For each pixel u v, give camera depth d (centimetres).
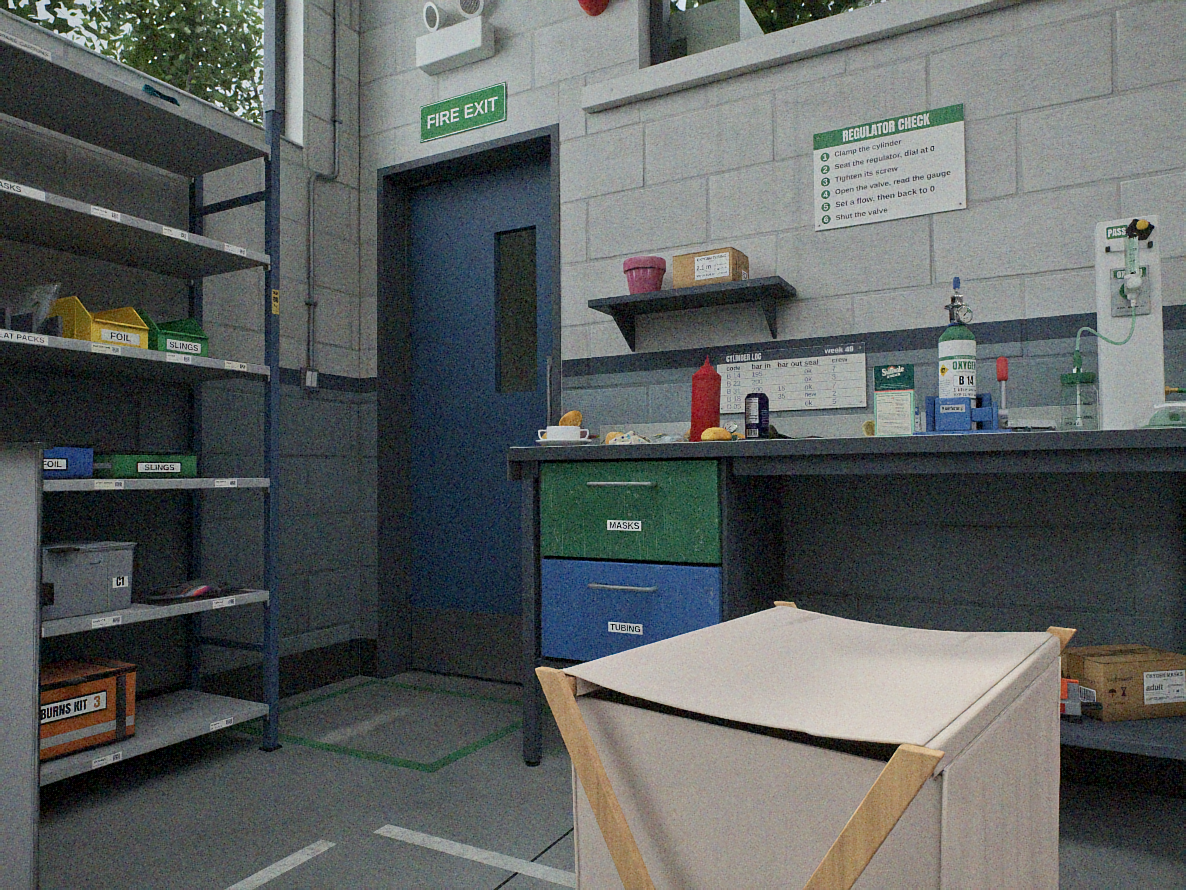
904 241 232.8
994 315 221.1
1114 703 174.6
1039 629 214.2
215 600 225.1
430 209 338.1
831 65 244.1
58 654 228.8
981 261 223.0
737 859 72.7
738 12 279.6
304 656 305.9
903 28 231.6
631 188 275.9
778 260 250.8
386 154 330.3
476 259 325.9
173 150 241.6
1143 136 205.7
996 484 220.0
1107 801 197.7
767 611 117.8
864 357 236.8
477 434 323.6
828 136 243.3
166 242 220.6
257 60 1056.4
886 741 61.2
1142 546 203.8
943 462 176.3
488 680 320.7
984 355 222.0
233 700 244.6
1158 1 204.9
